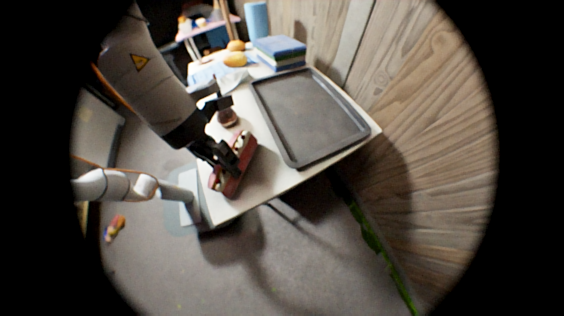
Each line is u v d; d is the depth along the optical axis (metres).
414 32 0.193
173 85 0.114
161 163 1.090
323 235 0.830
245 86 0.439
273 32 0.773
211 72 0.504
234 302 0.620
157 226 0.825
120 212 0.844
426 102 0.253
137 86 0.083
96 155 0.838
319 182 1.001
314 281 0.691
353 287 0.650
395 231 0.556
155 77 0.093
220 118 0.319
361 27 0.296
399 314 0.504
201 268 0.714
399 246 0.555
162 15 2.468
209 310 0.577
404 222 0.484
